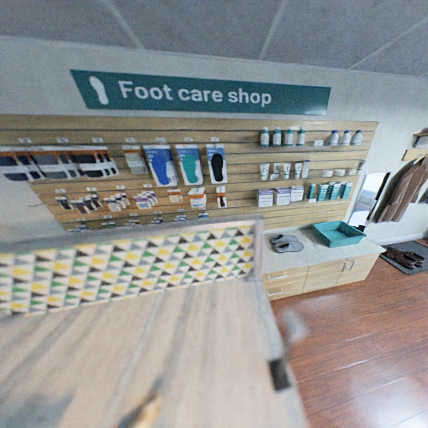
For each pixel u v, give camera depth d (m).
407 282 1.263
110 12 0.452
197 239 0.556
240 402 0.359
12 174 0.628
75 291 0.553
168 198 0.948
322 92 0.846
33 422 0.338
